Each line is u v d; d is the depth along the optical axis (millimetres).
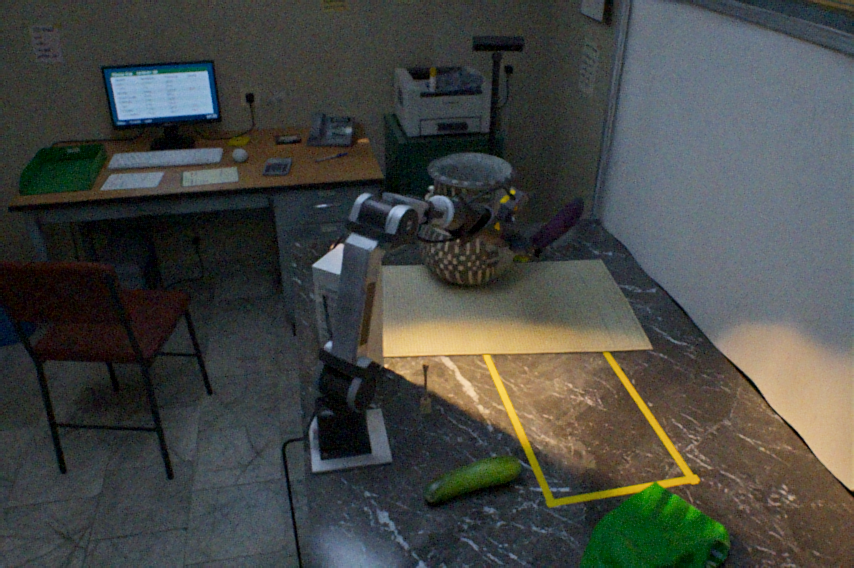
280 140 2898
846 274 1082
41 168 2637
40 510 2130
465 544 1012
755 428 1235
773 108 1208
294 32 2902
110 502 2168
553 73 3153
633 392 1319
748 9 1206
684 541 1014
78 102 2855
